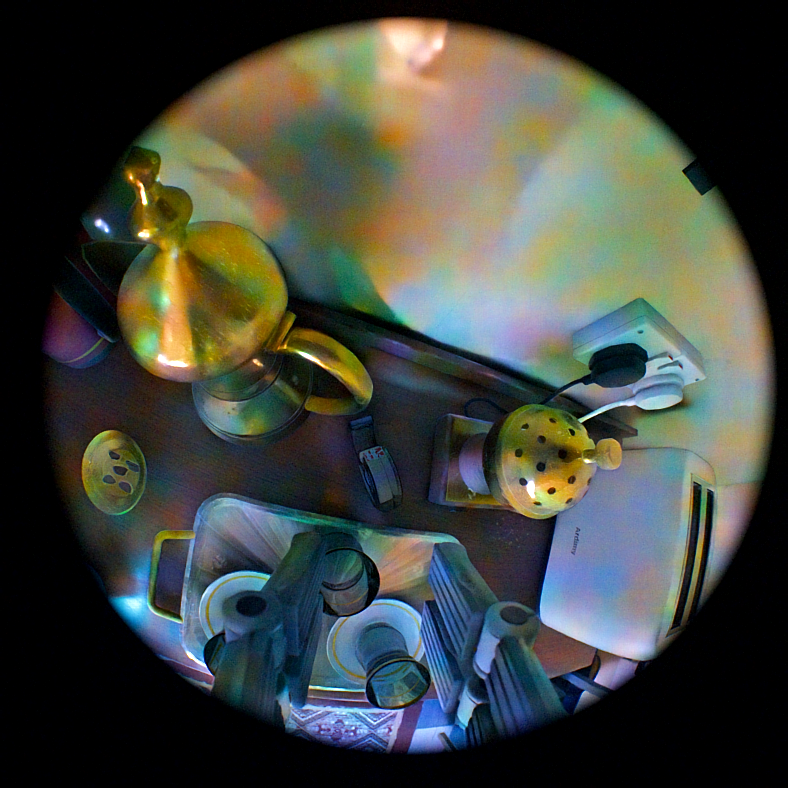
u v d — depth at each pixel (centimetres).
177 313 9.1
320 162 16.1
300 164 16.4
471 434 31.6
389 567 28.4
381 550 28.7
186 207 7.0
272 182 18.0
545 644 31.0
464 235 20.0
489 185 15.7
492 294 25.4
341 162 16.0
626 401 29.4
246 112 12.5
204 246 9.2
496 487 22.1
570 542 31.4
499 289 24.6
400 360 36.3
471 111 11.6
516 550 33.9
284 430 24.5
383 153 15.0
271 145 15.0
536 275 21.8
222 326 10.2
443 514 32.4
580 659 31.7
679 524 20.2
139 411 24.4
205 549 23.0
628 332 20.7
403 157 15.1
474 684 6.2
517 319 28.0
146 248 9.4
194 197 19.5
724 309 16.9
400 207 18.8
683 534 19.9
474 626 6.6
